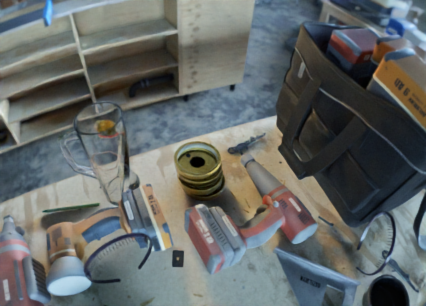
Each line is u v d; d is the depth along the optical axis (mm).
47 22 1078
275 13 3724
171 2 1522
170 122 2066
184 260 470
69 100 1714
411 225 505
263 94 2309
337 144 421
